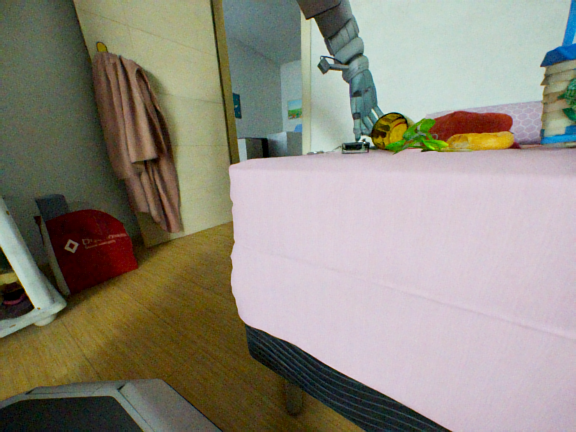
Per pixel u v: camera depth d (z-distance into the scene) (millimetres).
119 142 1052
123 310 778
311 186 226
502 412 190
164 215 1316
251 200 279
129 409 264
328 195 218
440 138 546
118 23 1008
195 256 1173
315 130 1196
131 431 242
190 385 516
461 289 178
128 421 251
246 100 4279
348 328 257
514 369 175
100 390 287
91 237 886
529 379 171
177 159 1327
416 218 180
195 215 1489
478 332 181
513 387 179
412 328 212
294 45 4162
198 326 693
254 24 3435
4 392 516
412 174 176
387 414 276
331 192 215
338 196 212
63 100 992
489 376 187
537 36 695
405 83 917
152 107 1094
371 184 193
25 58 882
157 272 1025
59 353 614
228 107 1586
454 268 176
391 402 267
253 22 3381
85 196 1107
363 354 257
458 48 800
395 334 224
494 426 199
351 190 204
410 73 898
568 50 231
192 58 1284
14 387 526
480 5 740
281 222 262
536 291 152
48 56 934
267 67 4689
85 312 775
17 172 906
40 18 901
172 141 1285
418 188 174
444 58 829
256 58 4356
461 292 179
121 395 280
